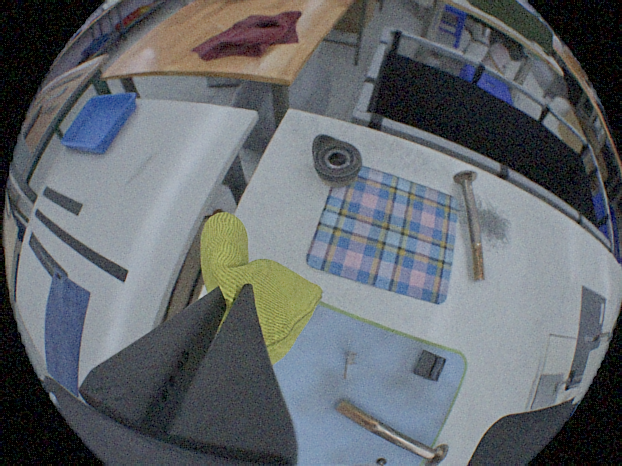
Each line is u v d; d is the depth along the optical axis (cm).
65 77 53.8
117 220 35.8
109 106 45.7
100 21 152.9
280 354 13.8
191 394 5.6
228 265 13.7
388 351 30.5
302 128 42.6
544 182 86.3
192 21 62.0
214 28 58.1
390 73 77.1
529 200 39.9
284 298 15.4
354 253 34.9
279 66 49.3
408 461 24.5
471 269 34.8
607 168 117.1
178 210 36.7
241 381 6.3
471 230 35.1
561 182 79.0
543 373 28.0
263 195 37.9
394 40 65.2
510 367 29.3
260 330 9.1
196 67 49.9
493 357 30.0
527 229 37.7
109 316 30.2
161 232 35.3
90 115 45.3
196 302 10.8
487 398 27.7
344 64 164.7
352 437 26.2
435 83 74.1
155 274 33.1
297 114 43.8
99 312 30.3
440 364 29.8
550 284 34.0
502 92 101.3
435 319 32.3
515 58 115.8
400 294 33.4
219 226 17.0
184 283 78.3
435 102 80.8
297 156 40.5
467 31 220.7
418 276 34.0
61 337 27.2
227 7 65.4
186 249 35.8
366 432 26.5
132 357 6.6
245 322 9.4
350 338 31.0
